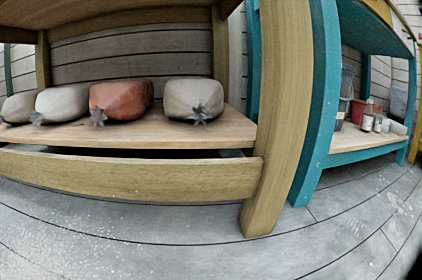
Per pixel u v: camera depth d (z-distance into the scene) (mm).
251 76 771
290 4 188
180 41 807
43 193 500
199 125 453
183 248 340
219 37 718
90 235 370
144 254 324
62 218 405
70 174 329
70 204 469
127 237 371
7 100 494
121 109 440
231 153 800
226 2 564
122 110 442
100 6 636
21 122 511
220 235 368
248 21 707
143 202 504
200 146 356
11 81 843
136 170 312
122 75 878
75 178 332
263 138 301
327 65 278
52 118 455
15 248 253
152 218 439
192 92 423
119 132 417
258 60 730
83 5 583
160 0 647
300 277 198
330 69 279
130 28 796
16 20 484
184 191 321
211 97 413
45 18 598
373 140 338
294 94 235
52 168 330
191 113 413
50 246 301
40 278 205
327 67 279
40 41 753
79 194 523
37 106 443
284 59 220
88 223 404
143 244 353
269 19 229
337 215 315
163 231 394
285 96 238
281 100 240
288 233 326
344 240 223
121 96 435
